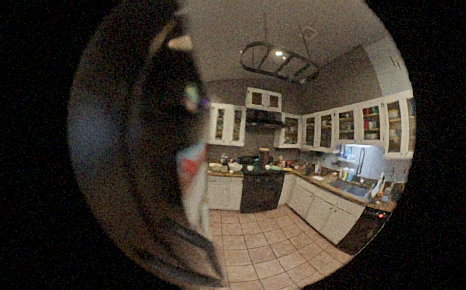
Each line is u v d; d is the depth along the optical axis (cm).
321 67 179.2
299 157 255.6
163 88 8.3
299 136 224.7
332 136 133.7
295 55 70.4
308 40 101.8
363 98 81.7
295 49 131.6
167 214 7.1
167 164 10.2
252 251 61.7
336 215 55.6
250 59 165.6
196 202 22.6
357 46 56.1
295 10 51.9
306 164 204.0
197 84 20.5
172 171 11.4
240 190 167.5
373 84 52.1
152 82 6.2
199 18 62.9
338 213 54.6
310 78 101.3
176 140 13.2
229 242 80.0
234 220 137.1
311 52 131.5
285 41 114.7
